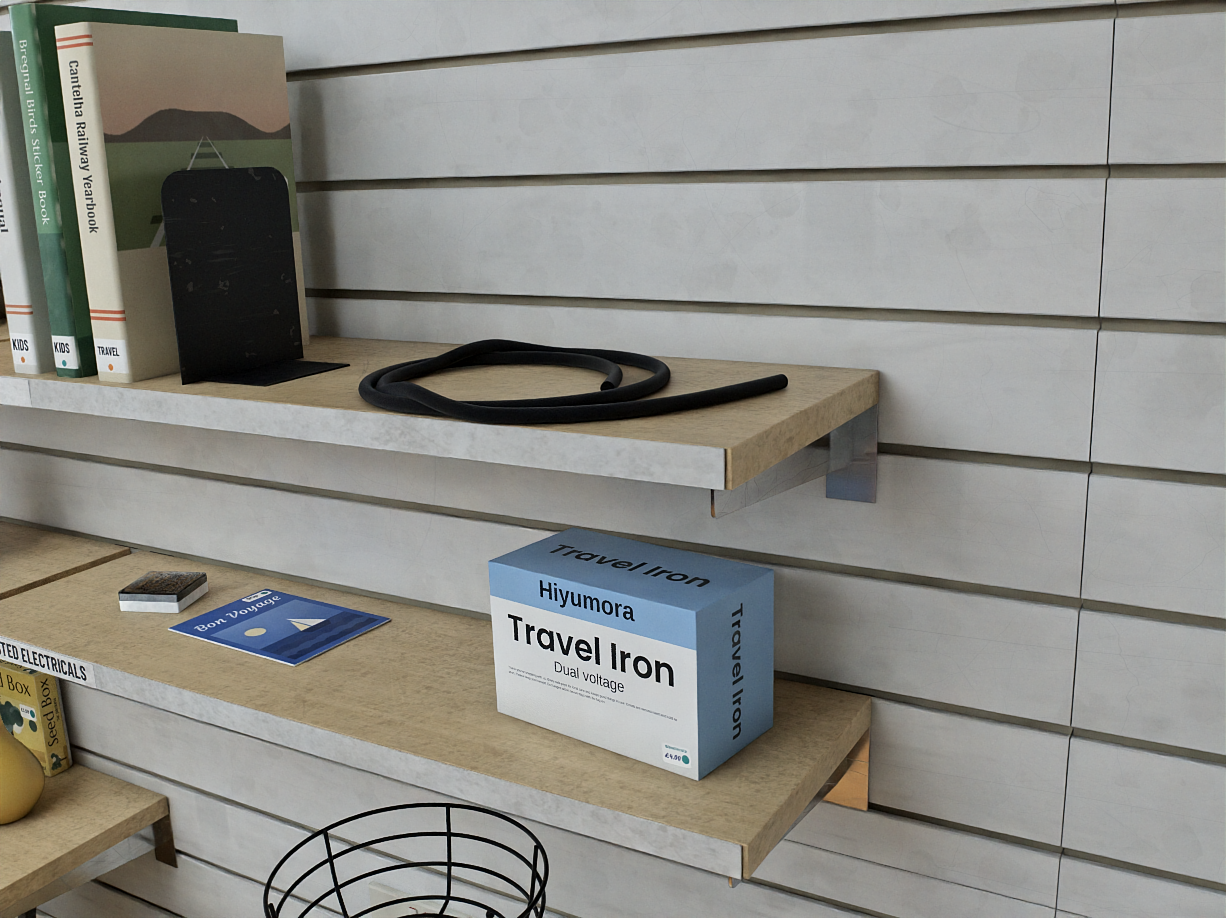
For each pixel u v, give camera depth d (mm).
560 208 992
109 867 1420
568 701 891
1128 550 825
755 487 753
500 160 1010
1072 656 862
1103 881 888
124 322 927
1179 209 760
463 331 1071
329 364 979
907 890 974
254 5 1107
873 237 866
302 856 1358
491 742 895
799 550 953
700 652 809
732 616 836
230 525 1288
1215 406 776
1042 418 835
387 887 1293
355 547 1201
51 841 1365
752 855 758
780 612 975
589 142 964
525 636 905
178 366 976
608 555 915
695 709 816
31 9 899
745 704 866
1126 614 848
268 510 1253
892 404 887
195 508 1311
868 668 947
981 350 845
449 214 1049
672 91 918
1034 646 875
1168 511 806
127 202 918
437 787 874
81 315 965
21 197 966
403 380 896
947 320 865
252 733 968
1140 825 865
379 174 1078
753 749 871
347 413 806
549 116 977
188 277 913
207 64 970
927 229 845
